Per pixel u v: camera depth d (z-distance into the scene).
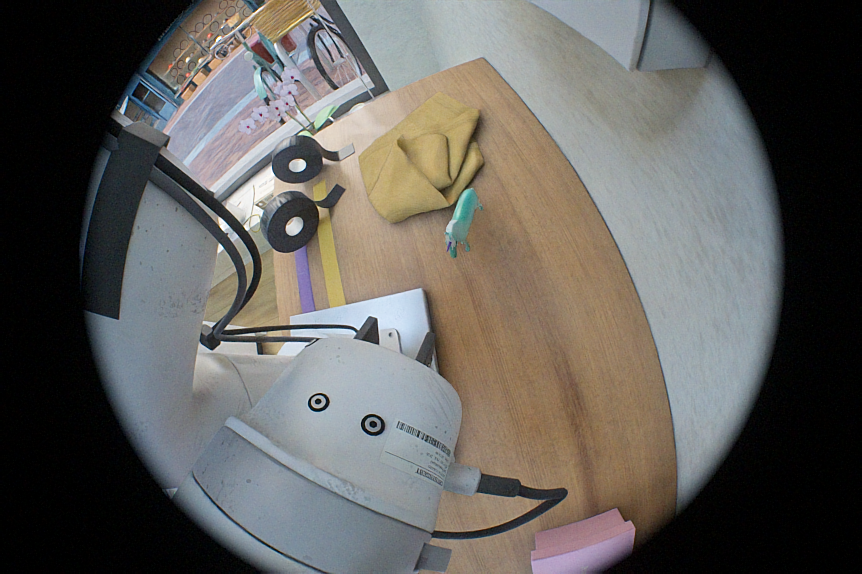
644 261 0.205
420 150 0.340
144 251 0.051
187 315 0.073
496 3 0.221
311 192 0.398
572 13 0.070
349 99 0.989
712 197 0.095
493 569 0.173
